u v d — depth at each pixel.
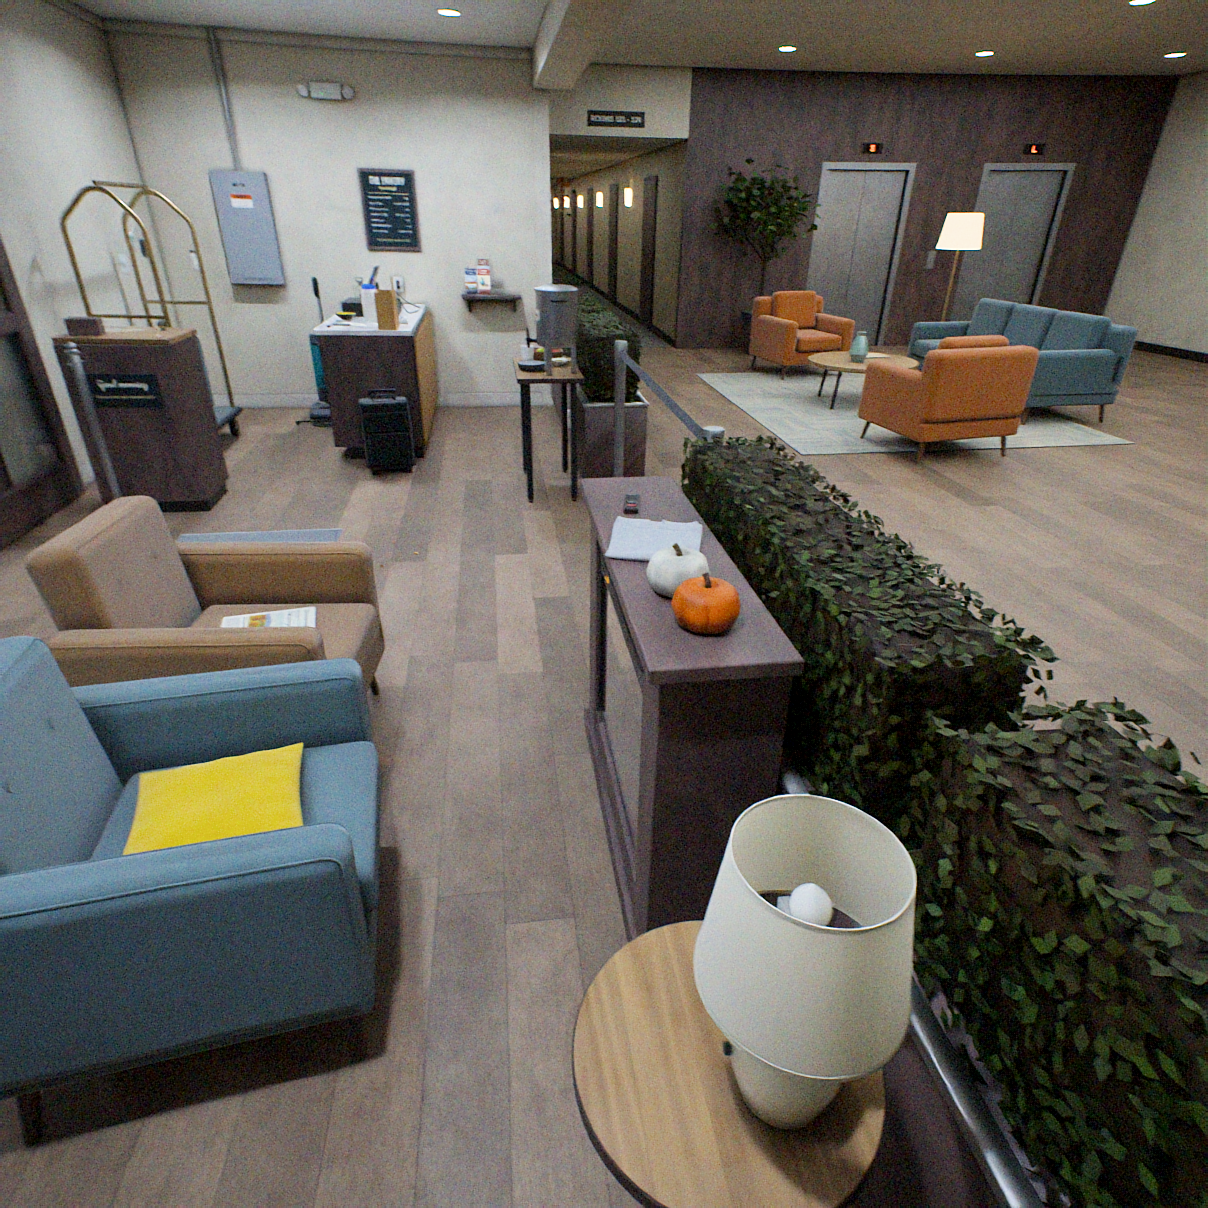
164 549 2.454
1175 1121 0.777
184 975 1.406
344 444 5.633
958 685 1.305
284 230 6.450
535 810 2.375
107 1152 1.531
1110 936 0.841
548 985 1.844
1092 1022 0.873
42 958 1.315
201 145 6.126
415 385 5.517
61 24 5.192
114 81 5.855
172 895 1.329
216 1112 1.592
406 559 4.073
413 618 3.483
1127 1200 0.846
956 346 5.523
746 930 0.847
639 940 1.271
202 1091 1.628
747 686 1.477
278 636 2.075
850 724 1.422
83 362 4.203
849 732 1.428
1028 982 0.974
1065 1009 0.910
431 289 6.799
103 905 1.306
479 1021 1.763
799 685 1.658
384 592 3.716
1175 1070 0.760
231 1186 1.478
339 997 1.528
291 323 6.767
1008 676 1.294
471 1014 1.777
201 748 1.897
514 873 2.149
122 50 5.820
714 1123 1.024
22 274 4.530
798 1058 0.849
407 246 6.609
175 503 4.610
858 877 1.005
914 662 1.267
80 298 5.128
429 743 2.666
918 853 1.207
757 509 1.954
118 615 2.190
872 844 0.956
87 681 2.064
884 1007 0.841
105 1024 1.411
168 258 6.430
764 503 1.992
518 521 4.606
